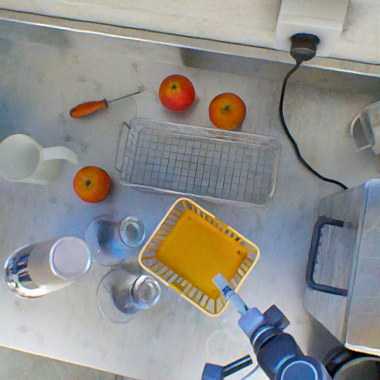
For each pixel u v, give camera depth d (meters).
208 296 0.754
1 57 0.859
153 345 0.764
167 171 0.799
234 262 0.765
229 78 0.809
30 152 0.829
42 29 0.778
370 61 0.694
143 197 0.798
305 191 0.771
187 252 0.775
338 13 0.535
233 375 0.745
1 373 1.684
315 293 0.646
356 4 0.547
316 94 0.790
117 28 0.746
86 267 0.622
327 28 0.536
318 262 0.666
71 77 0.839
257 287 0.759
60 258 0.601
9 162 0.831
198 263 0.770
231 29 0.680
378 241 0.481
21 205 0.818
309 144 0.780
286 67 0.730
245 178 0.784
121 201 0.801
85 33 0.757
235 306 0.562
